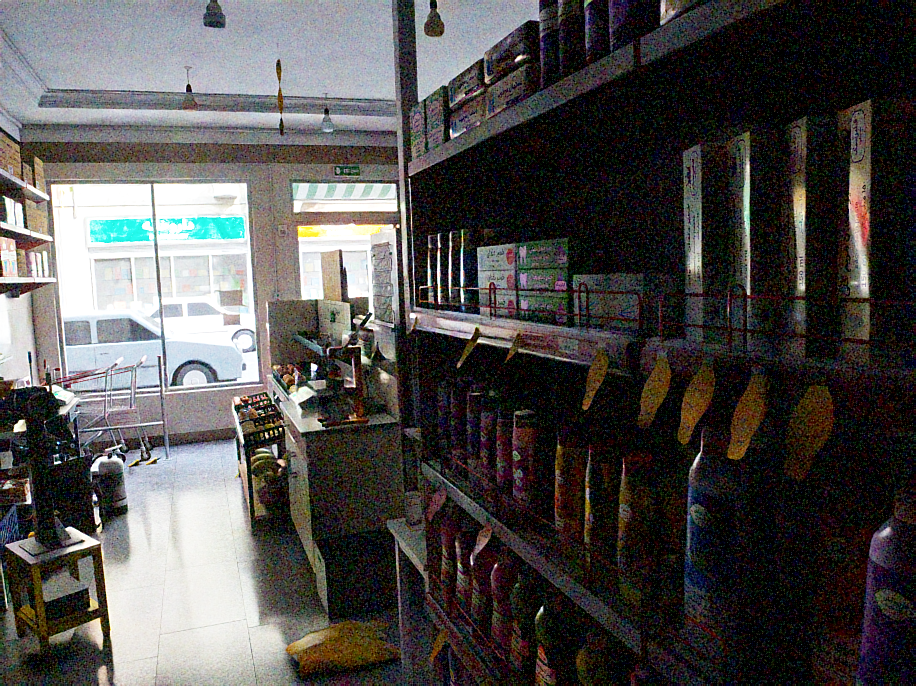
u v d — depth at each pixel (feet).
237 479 19.551
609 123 3.927
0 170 14.726
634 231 5.155
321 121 23.397
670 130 4.185
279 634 10.905
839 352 2.168
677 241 4.702
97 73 18.176
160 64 17.757
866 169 1.975
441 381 5.788
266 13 14.679
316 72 19.240
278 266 24.684
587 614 4.288
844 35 2.439
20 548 10.629
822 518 2.481
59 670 9.932
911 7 2.157
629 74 2.913
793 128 2.249
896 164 1.954
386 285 13.610
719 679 2.706
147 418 23.541
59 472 14.973
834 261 2.213
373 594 11.538
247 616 11.526
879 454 2.329
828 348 2.241
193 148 23.366
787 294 2.347
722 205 2.650
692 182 2.731
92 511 15.555
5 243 15.014
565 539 3.903
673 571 3.295
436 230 6.053
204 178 23.571
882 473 2.329
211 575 13.186
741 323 2.532
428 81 20.675
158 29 15.241
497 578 4.911
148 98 20.427
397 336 13.331
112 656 10.318
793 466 2.020
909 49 2.609
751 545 2.695
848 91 3.214
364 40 16.742
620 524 3.361
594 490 3.539
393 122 24.052
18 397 10.415
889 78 3.043
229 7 14.228
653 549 3.230
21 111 19.813
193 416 24.069
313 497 12.331
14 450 9.646
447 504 6.297
